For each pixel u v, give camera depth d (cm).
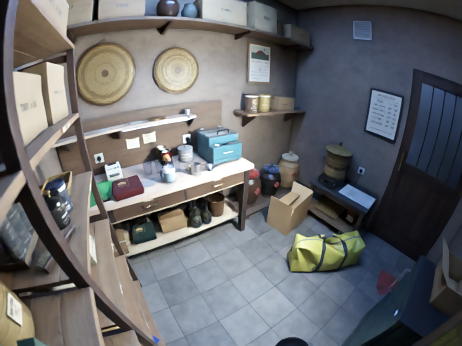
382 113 156.8
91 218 115.8
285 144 289.9
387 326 46.2
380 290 122.4
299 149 279.8
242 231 216.9
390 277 131.5
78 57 109.1
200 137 182.5
